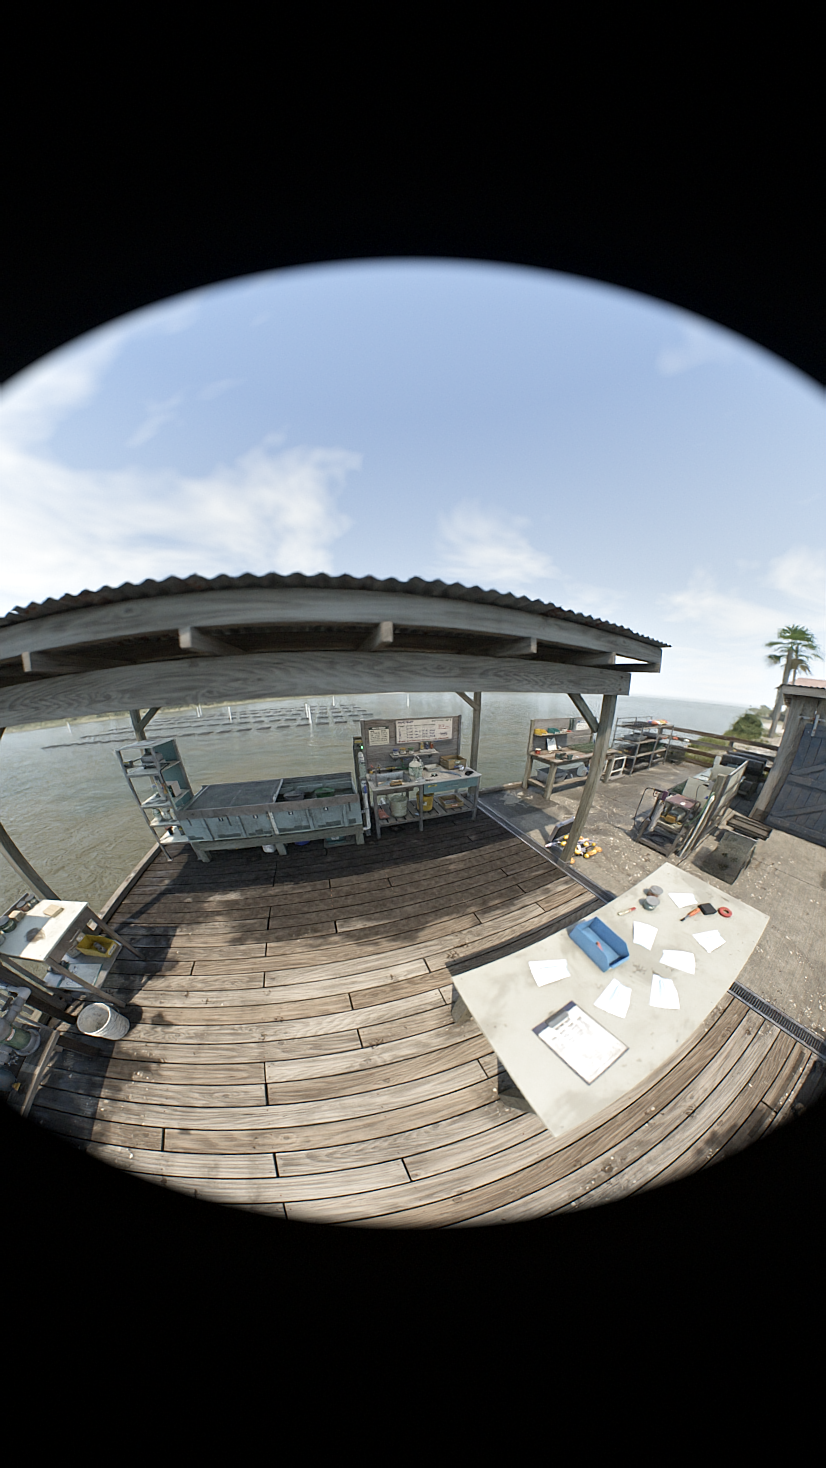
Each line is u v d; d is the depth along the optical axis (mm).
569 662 1568
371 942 1608
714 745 4745
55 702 665
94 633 533
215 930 1525
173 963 1109
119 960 961
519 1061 393
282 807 2508
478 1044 772
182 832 2426
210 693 929
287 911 1869
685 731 5454
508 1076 542
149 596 591
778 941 771
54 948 504
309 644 1332
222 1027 738
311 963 1368
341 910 1939
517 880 2286
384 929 1746
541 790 4501
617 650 1305
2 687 561
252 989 1070
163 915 1540
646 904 1020
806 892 1035
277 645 1276
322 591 760
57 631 469
